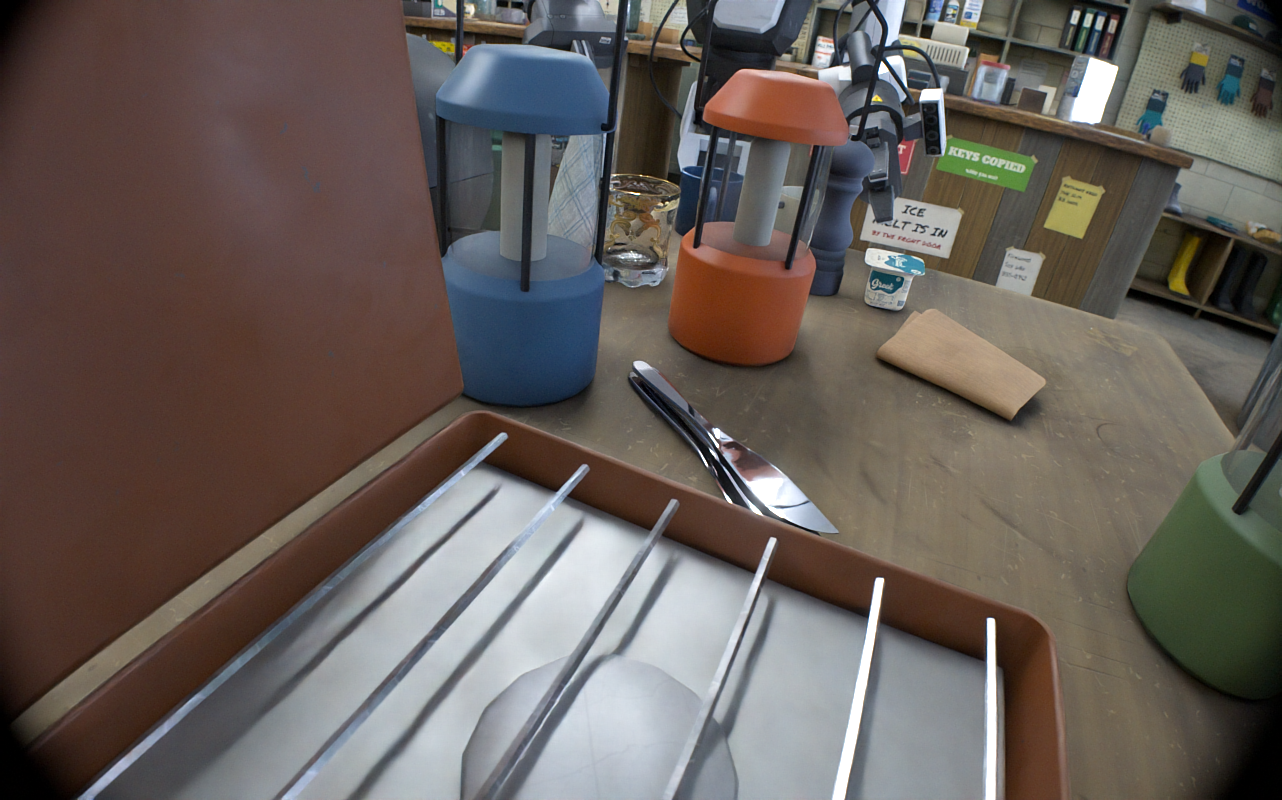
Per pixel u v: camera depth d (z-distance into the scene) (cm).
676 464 40.1
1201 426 54.0
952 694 22.3
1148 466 46.6
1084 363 63.1
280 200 19.9
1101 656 29.8
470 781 17.0
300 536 22.2
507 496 29.0
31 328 13.7
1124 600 33.5
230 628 19.9
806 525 33.4
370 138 22.9
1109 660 29.6
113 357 15.8
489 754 17.6
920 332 57.0
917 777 19.3
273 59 18.7
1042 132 216.6
